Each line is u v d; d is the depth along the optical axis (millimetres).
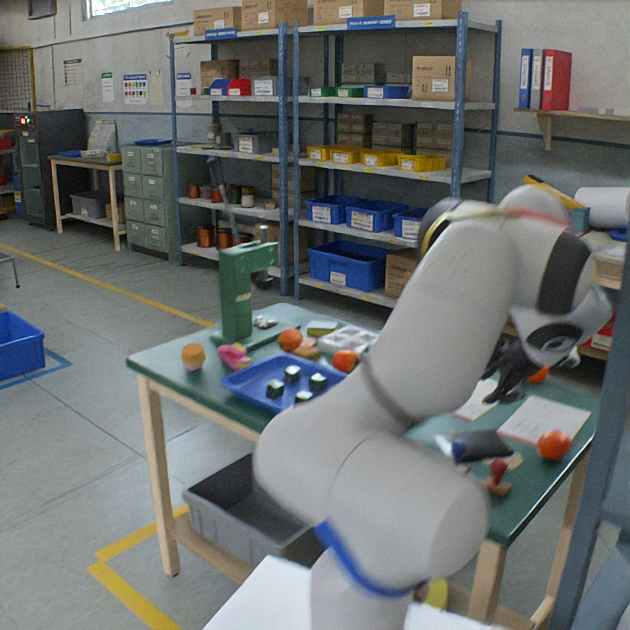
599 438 878
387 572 564
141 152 5234
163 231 5288
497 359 1342
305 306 4361
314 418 630
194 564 2009
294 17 4160
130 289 4701
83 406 3006
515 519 1064
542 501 1124
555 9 3265
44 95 7130
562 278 686
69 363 3461
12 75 6986
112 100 6204
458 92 3299
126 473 2492
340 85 4203
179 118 5580
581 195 3218
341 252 4531
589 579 1903
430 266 649
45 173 6334
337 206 4084
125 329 3952
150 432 1759
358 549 575
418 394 613
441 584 1570
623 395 840
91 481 2429
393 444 599
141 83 5824
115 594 1860
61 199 6544
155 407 1746
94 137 6391
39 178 6335
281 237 4436
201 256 5559
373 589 583
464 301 619
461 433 1326
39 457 2572
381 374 616
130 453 2632
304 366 1613
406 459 574
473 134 3808
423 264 662
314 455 609
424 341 611
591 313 1078
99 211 6156
